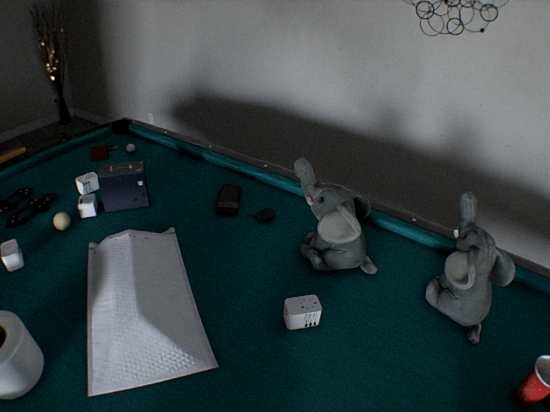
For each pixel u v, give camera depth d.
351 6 1.734
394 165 2.048
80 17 3.189
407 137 1.919
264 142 2.556
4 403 0.484
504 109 1.522
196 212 1.077
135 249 0.782
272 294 0.806
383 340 0.701
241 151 2.730
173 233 0.907
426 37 1.592
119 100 3.404
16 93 3.331
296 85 2.182
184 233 0.983
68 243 0.904
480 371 0.622
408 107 1.833
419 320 0.749
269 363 0.646
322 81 2.065
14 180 1.193
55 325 0.665
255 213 1.091
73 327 0.668
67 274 0.801
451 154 1.806
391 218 1.037
